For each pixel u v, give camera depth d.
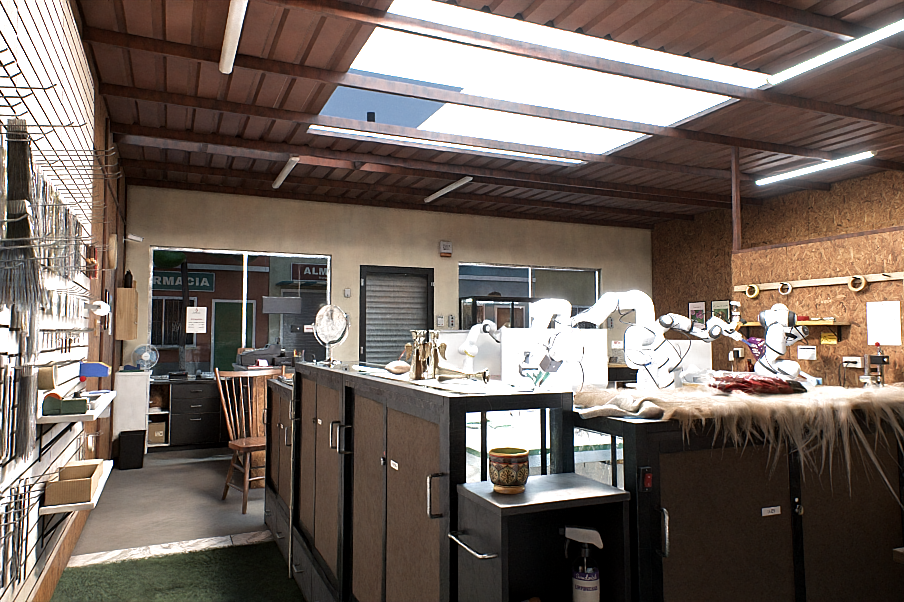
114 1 3.395
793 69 3.937
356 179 7.047
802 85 4.450
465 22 3.645
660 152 6.027
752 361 5.335
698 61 4.181
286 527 3.417
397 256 8.248
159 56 4.043
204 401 6.918
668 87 4.610
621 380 7.299
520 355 3.511
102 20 3.537
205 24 3.565
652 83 4.534
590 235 9.497
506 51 3.698
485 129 5.520
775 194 7.862
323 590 2.597
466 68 4.265
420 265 8.371
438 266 8.474
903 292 4.281
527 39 3.854
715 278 8.782
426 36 3.513
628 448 1.433
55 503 2.434
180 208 7.231
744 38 3.740
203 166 6.556
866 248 4.506
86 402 2.358
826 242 4.772
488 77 4.413
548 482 1.483
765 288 5.214
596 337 6.464
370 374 2.406
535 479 1.513
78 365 3.338
